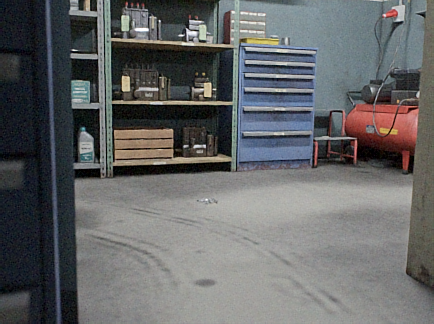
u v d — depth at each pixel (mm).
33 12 524
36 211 553
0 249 544
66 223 1017
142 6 3194
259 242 1804
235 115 3364
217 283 1407
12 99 527
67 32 964
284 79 3482
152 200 2478
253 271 1508
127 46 3339
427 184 1409
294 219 2147
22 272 557
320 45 4052
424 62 1404
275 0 3844
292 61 3487
